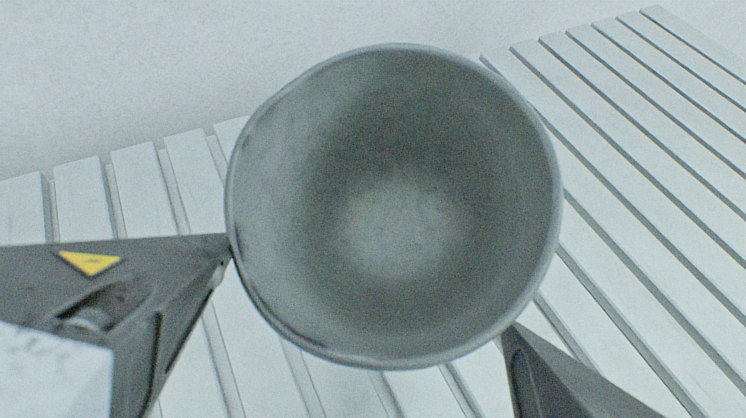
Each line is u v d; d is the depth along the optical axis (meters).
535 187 0.109
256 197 0.120
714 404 0.254
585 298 0.289
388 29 0.546
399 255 0.165
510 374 0.115
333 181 0.159
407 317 0.137
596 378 0.104
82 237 0.291
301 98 0.123
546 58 0.449
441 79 0.121
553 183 0.102
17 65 0.383
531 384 0.106
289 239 0.136
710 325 0.283
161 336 0.072
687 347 0.273
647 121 0.401
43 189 0.316
